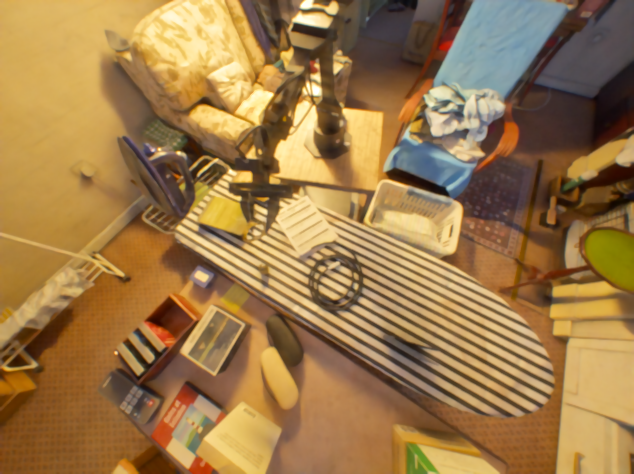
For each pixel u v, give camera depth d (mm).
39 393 1181
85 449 1074
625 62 1867
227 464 362
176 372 593
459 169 1361
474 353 546
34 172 1112
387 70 2416
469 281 624
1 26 856
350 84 2321
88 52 1083
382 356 549
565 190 1609
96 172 1336
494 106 1186
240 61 1356
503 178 1722
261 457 408
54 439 1094
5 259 1167
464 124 1307
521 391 510
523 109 2075
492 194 1659
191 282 702
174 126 1472
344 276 641
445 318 584
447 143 1376
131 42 1014
